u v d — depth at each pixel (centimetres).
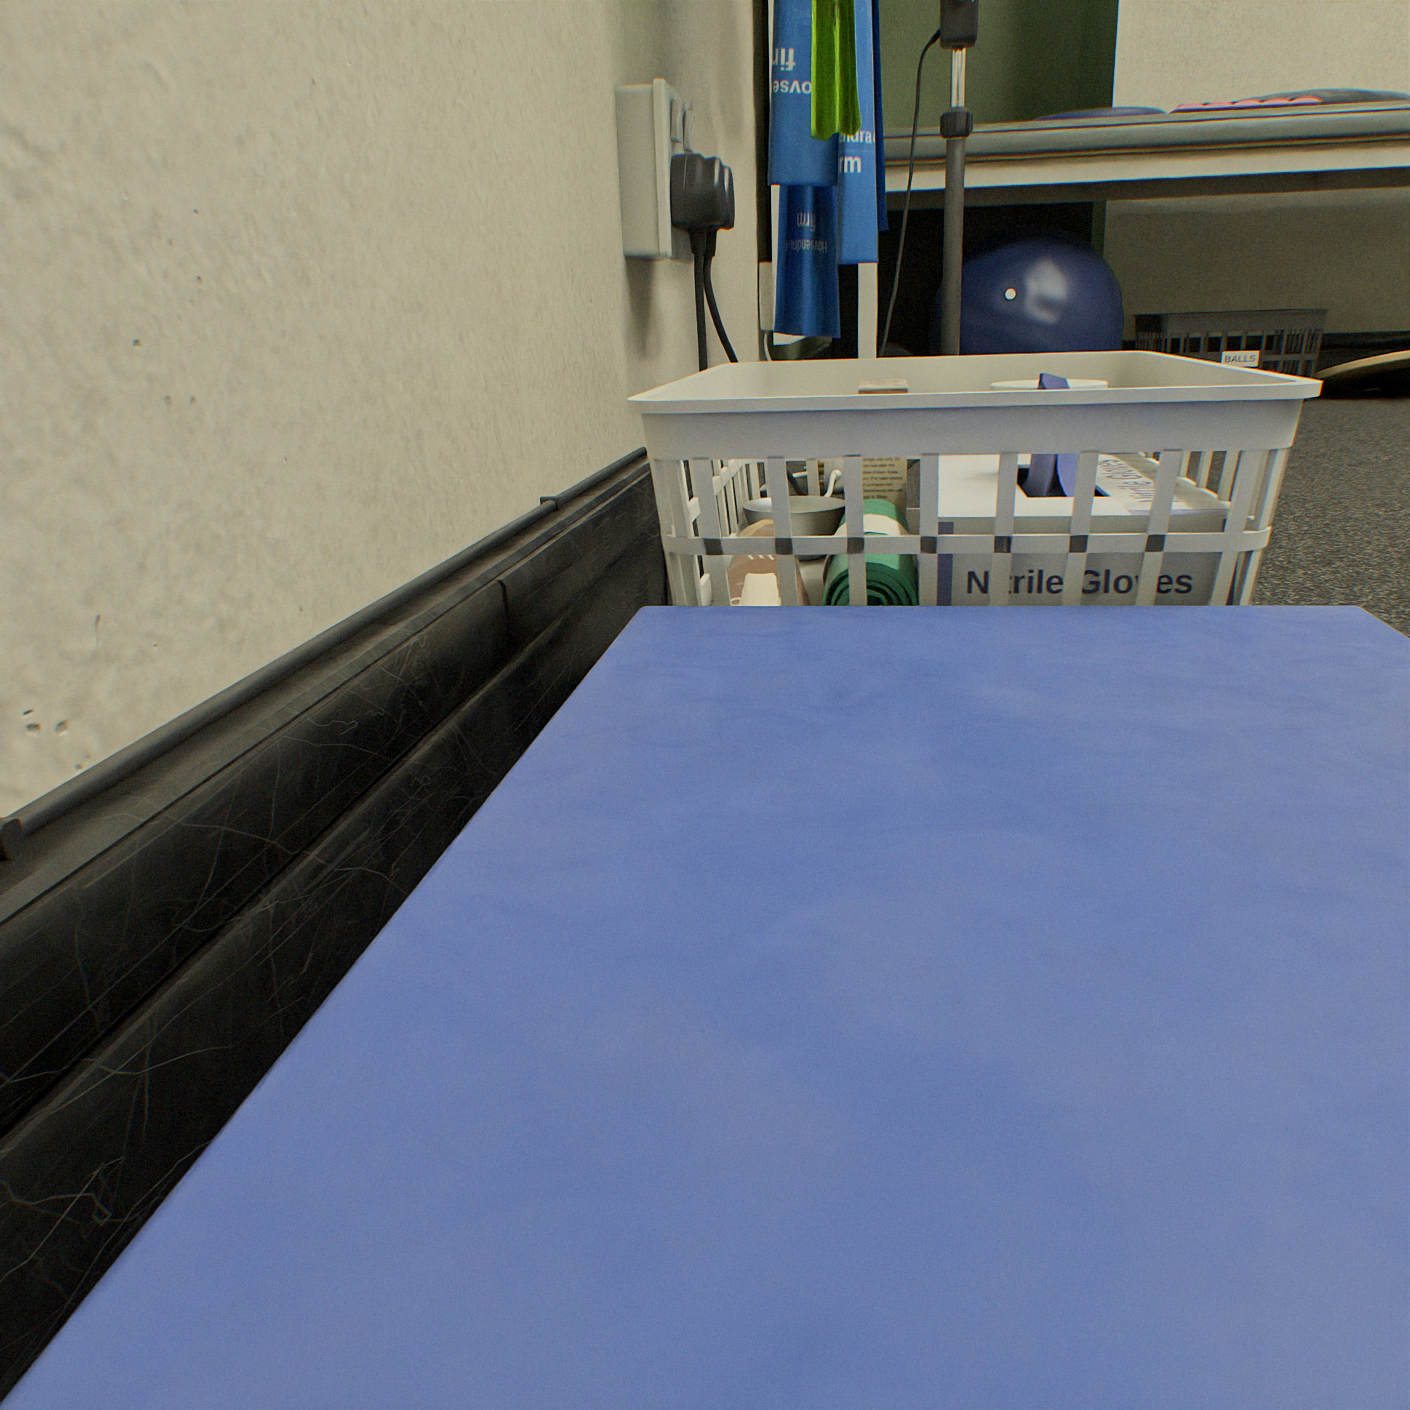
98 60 30.1
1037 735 32.6
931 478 48.0
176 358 33.5
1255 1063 18.4
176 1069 29.0
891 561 52.5
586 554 68.2
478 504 58.9
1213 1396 12.9
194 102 34.3
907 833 26.8
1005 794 28.8
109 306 30.6
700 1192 16.1
